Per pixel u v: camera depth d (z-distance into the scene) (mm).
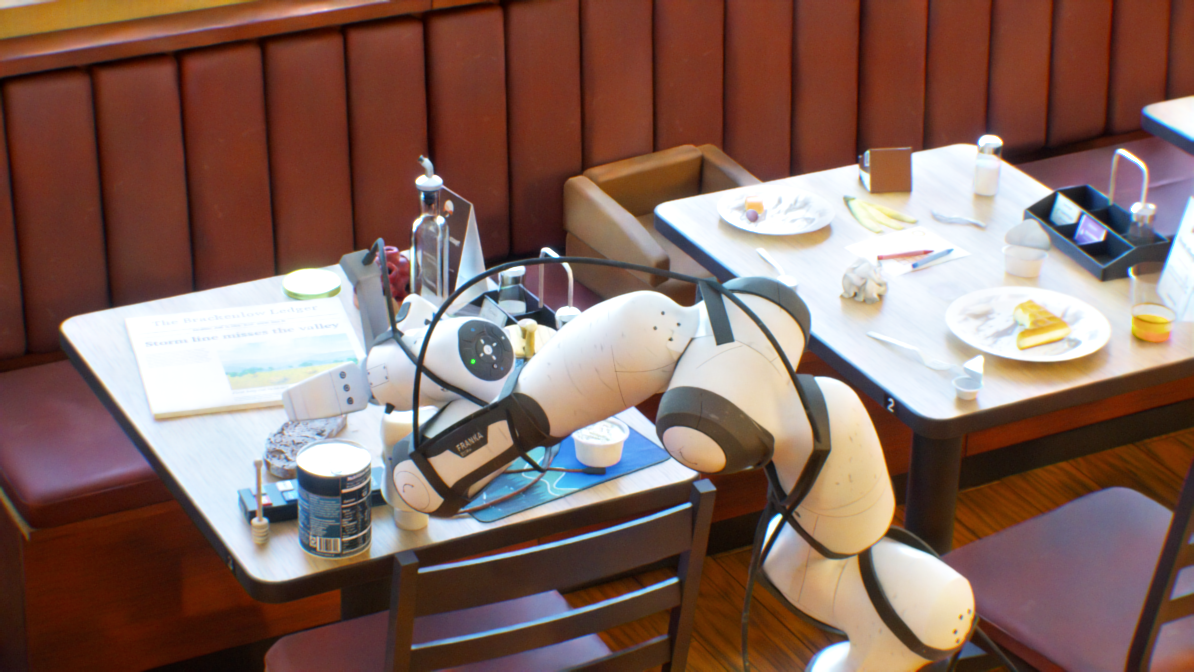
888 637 2812
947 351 3690
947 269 3925
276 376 3557
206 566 4061
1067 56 5005
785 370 2672
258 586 3126
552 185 4559
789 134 4766
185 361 3588
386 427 3172
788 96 4734
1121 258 3895
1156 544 3750
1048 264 3949
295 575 3135
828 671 2901
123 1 4161
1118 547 3743
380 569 3181
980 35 4892
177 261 4271
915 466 4059
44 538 3866
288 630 4185
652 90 4601
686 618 3242
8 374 4152
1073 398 3611
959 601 2798
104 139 4150
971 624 2858
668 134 4638
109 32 4120
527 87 4473
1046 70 4994
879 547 2842
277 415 3478
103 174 4175
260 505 3179
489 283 3843
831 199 4138
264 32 4199
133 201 4201
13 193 4121
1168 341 3735
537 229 4573
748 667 2806
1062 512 3822
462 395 2909
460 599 3032
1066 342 3722
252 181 4288
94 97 4131
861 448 2676
